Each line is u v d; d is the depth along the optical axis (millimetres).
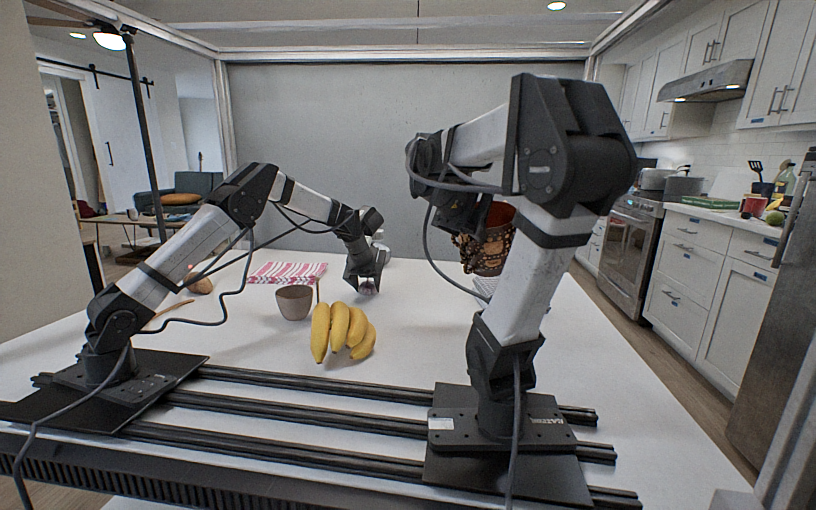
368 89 1257
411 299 1016
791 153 2139
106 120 5226
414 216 1361
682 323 2121
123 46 3274
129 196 5667
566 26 3575
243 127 1365
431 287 1111
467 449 469
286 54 1224
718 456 505
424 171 559
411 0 3063
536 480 430
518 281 400
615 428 552
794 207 1229
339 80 1266
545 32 3764
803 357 1223
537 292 393
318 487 446
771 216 1564
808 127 1734
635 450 511
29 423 501
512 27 3643
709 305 1898
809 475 355
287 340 781
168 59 5381
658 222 2396
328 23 1003
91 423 499
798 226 1270
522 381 489
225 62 1293
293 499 429
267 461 475
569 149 301
